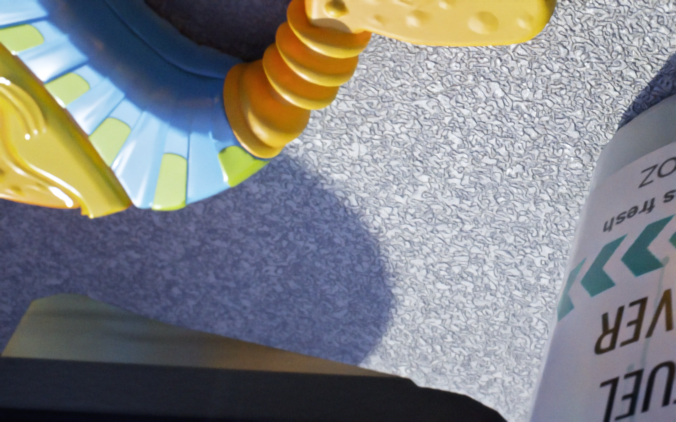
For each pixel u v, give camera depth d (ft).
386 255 1.165
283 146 1.036
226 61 1.035
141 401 0.290
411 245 1.153
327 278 1.196
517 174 1.082
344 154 1.101
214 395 0.294
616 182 0.974
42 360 0.301
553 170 1.073
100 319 0.419
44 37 0.966
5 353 0.307
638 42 0.984
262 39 1.042
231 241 1.188
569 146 1.055
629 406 0.826
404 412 0.295
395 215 1.134
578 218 1.100
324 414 0.292
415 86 1.045
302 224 1.160
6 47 0.985
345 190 1.126
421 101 1.053
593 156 1.057
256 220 1.167
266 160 1.032
